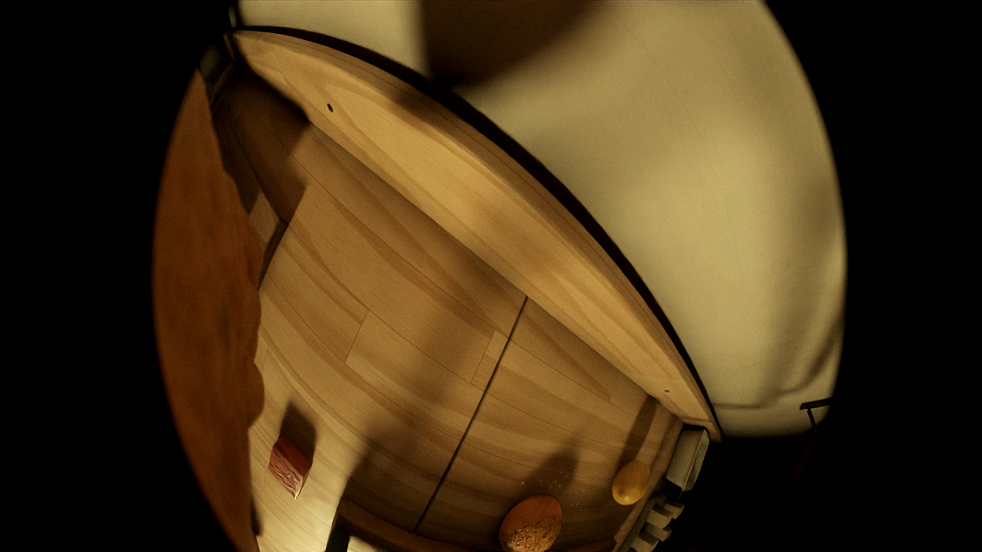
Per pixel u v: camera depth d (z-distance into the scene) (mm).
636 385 224
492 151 85
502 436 156
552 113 76
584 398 190
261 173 97
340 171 136
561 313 169
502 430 157
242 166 74
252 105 79
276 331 98
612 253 123
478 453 146
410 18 56
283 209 110
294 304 109
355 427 115
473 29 57
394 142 99
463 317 160
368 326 133
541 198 91
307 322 113
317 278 121
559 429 175
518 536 115
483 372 159
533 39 53
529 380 172
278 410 85
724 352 105
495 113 90
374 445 118
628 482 159
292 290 110
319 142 129
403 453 125
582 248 95
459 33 60
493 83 77
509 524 125
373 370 129
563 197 113
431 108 78
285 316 104
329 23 54
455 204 122
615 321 126
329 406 109
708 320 100
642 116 54
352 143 122
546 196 92
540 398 173
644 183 75
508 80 73
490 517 137
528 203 89
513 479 152
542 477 161
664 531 189
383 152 113
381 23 59
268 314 96
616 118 62
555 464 168
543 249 110
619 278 103
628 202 88
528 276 147
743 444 290
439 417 141
